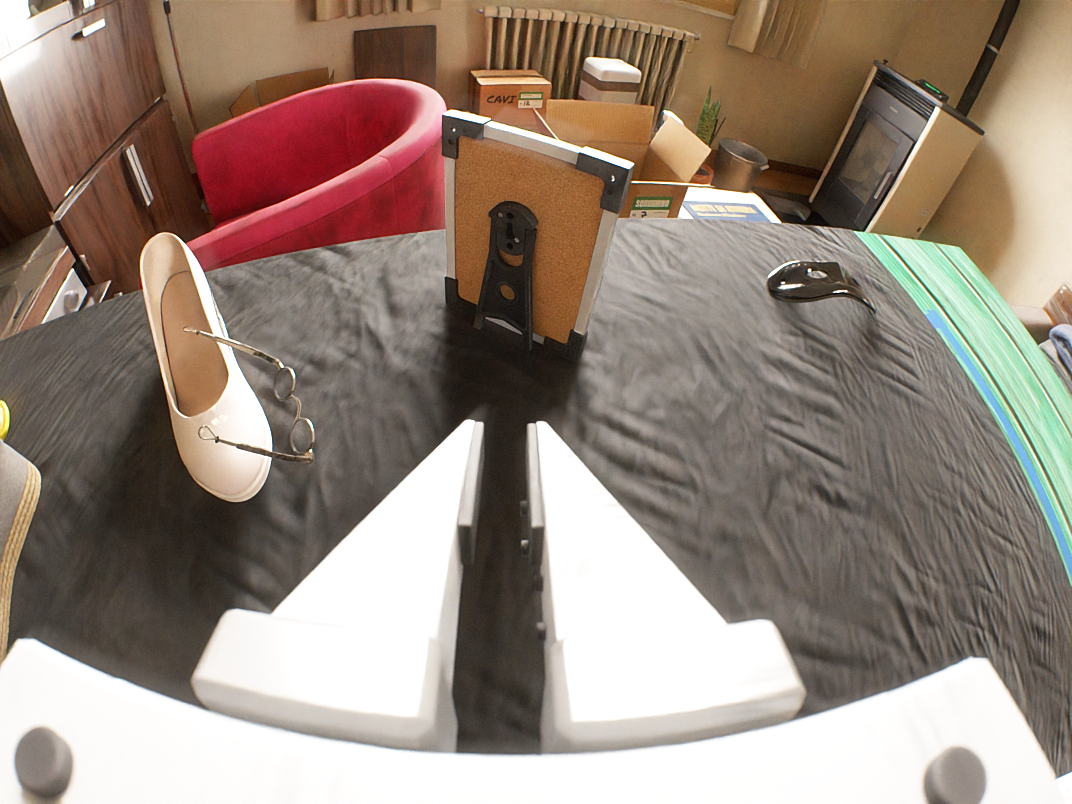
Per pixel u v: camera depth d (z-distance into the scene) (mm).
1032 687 259
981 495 395
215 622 261
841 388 452
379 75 1679
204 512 303
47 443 301
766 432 406
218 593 272
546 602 62
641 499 356
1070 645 281
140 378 359
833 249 624
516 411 387
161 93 962
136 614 248
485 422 378
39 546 249
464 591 303
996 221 1587
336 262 468
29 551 243
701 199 1344
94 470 300
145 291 302
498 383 401
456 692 264
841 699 273
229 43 1369
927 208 1816
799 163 2582
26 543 246
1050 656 277
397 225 778
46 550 249
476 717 257
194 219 1348
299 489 326
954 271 709
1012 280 1577
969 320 609
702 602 51
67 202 662
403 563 56
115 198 846
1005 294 1641
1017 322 671
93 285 804
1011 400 509
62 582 241
